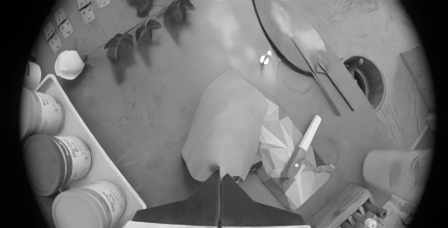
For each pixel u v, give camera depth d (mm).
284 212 82
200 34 395
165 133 383
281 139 395
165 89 386
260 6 399
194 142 250
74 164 303
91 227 264
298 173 395
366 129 412
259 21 404
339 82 412
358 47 1381
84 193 271
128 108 380
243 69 398
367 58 1061
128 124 379
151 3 391
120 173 356
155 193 378
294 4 412
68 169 286
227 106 252
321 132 405
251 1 405
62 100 368
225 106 255
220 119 215
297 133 398
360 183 407
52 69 371
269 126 394
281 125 396
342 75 413
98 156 369
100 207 274
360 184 407
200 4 397
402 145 1381
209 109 295
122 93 380
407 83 1405
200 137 224
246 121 230
